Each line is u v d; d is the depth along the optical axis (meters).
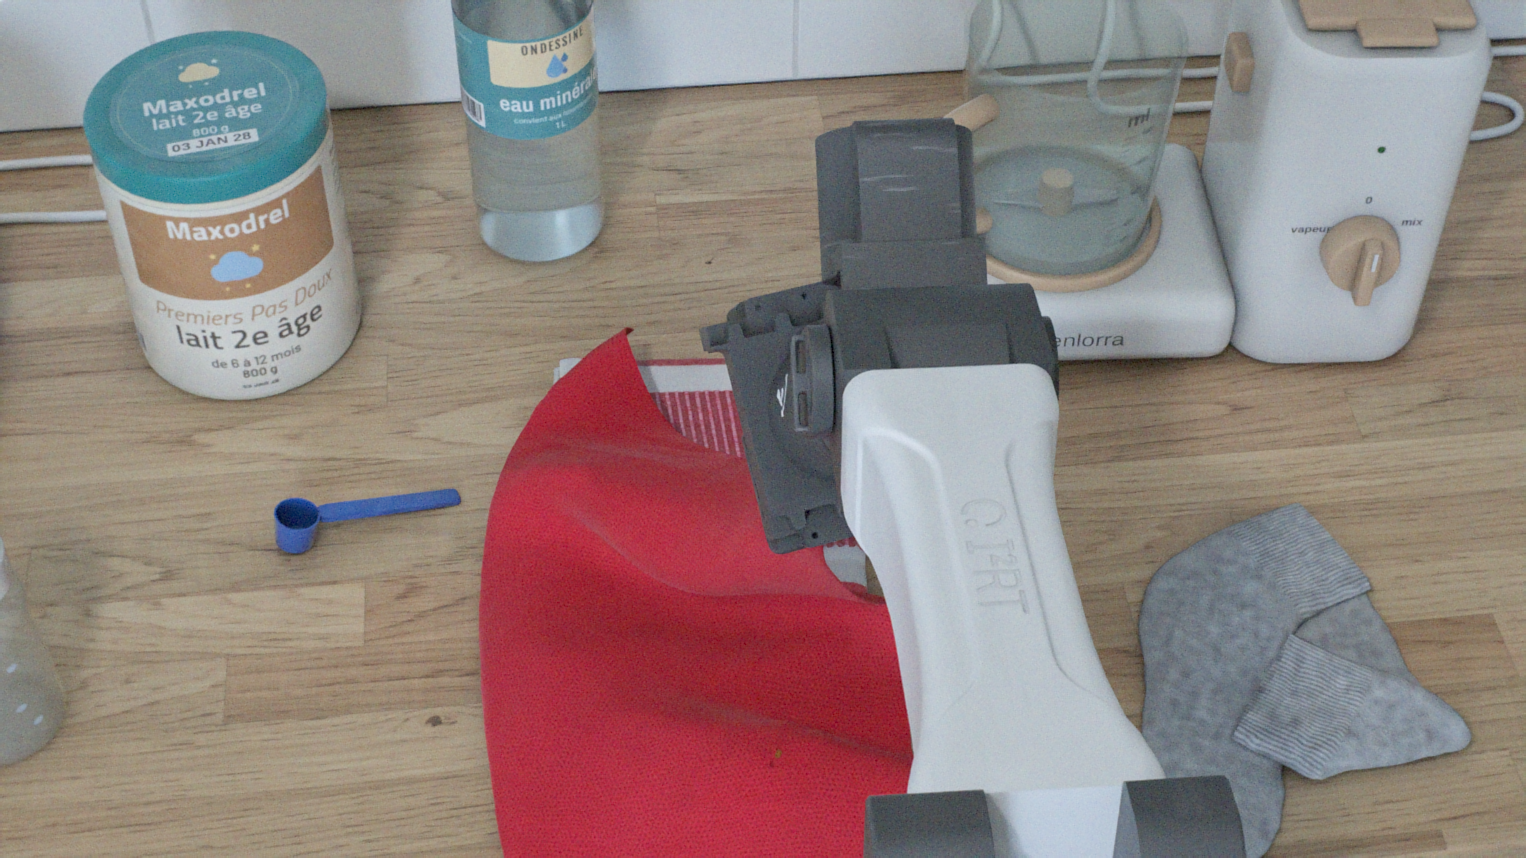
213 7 1.358
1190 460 1.229
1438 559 1.183
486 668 1.103
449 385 1.259
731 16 1.411
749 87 1.450
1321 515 1.203
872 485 0.675
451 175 1.384
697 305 1.308
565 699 1.076
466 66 1.239
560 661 1.091
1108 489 1.213
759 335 0.879
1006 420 0.670
